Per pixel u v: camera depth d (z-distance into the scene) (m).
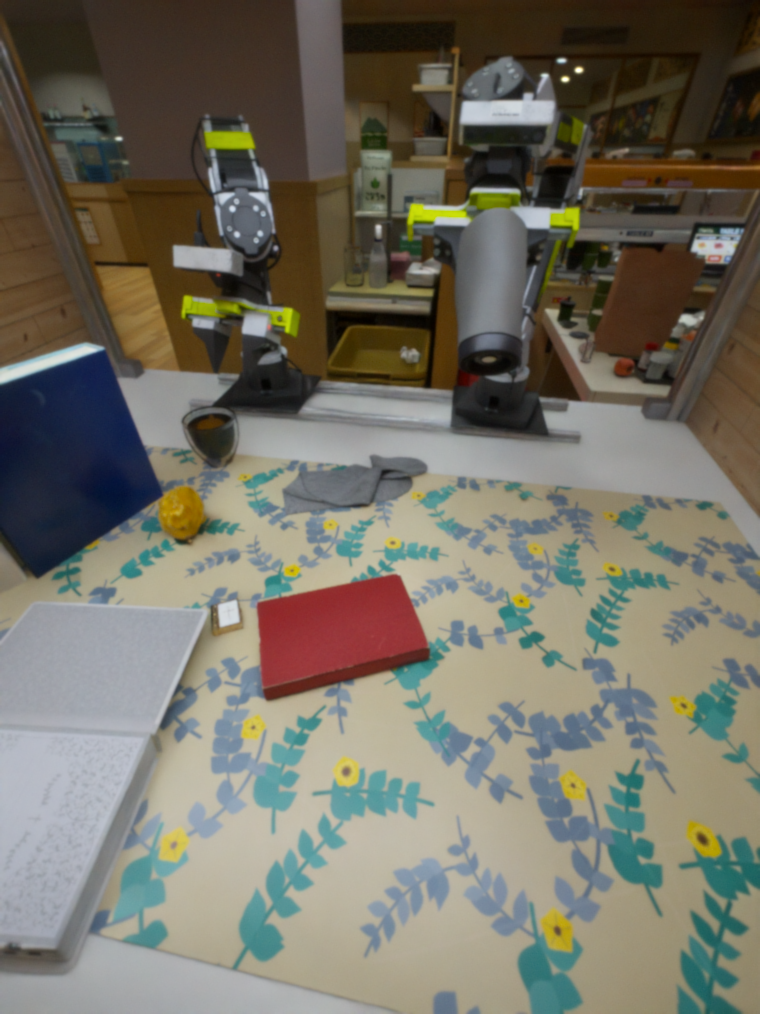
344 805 0.370
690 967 0.297
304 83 1.514
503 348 0.393
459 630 0.506
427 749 0.405
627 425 0.895
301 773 0.389
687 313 2.090
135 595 0.543
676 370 1.513
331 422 0.898
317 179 1.740
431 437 0.853
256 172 0.578
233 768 0.392
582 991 0.289
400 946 0.305
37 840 0.328
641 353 1.720
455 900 0.323
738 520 0.665
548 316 2.174
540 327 2.323
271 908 0.319
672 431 0.877
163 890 0.327
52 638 0.463
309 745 0.407
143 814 0.364
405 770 0.391
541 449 0.821
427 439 0.847
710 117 6.000
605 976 0.294
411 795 0.376
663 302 1.590
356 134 6.845
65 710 0.404
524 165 0.492
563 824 0.360
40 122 4.338
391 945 0.305
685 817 0.365
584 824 0.360
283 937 0.308
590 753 0.403
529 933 0.310
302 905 0.321
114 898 0.323
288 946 0.304
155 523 0.648
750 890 0.329
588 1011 0.282
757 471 0.686
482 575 0.572
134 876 0.333
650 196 6.821
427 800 0.373
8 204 0.796
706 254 1.946
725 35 5.697
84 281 0.930
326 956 0.301
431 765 0.395
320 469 0.761
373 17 6.024
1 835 0.330
